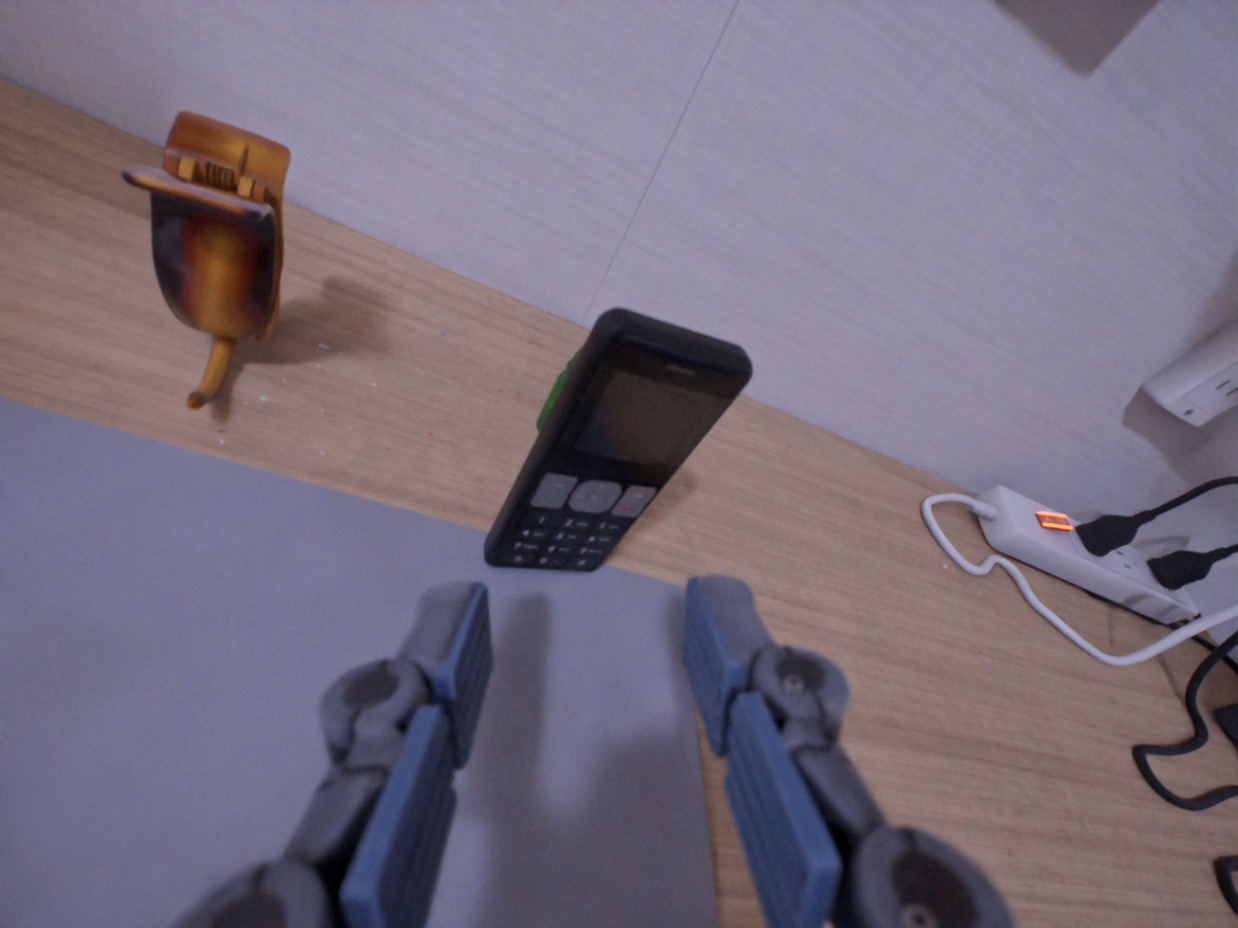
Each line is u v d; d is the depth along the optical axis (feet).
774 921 0.219
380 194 0.966
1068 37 0.801
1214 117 0.874
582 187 0.956
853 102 0.862
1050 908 0.694
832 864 0.188
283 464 0.618
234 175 0.552
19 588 0.433
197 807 0.397
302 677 0.481
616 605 0.691
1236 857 0.936
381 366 0.793
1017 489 1.539
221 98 0.862
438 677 0.276
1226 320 1.142
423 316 0.918
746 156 0.919
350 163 0.930
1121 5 0.774
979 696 0.920
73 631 0.431
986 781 0.793
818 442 1.289
